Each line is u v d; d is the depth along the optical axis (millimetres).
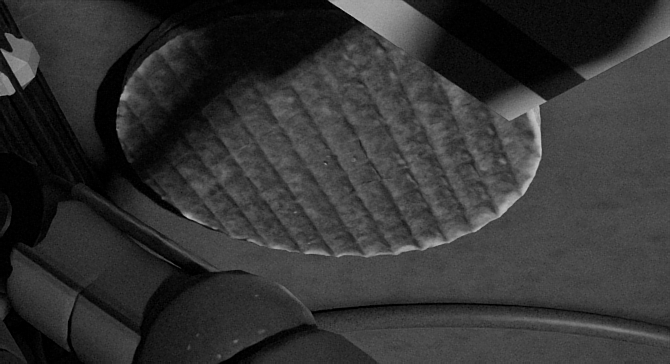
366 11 142
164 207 267
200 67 214
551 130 234
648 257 271
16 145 232
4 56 212
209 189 247
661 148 236
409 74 211
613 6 138
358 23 202
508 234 266
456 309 291
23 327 170
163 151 236
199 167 240
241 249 280
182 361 109
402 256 277
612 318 292
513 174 234
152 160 240
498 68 149
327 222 254
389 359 323
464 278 284
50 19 216
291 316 113
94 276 119
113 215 125
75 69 228
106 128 244
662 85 220
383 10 142
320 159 235
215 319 109
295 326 112
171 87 219
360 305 298
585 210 256
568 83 150
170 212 269
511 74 150
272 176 241
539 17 141
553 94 152
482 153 229
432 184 240
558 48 145
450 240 256
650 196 250
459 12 141
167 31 212
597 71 148
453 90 214
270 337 110
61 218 123
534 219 261
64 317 118
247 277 115
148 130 230
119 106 225
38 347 174
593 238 265
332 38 205
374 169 236
